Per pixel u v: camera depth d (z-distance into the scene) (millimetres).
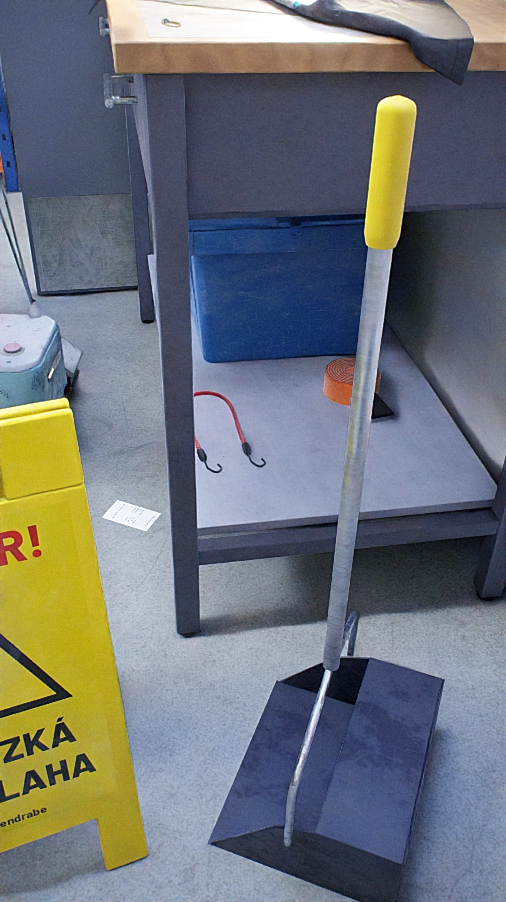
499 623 1361
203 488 1312
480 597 1406
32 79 2020
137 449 1747
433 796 1100
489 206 1000
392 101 582
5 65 1989
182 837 1044
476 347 1513
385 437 1446
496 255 1402
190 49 790
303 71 821
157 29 836
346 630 1045
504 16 992
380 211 624
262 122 872
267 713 1201
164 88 816
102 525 1540
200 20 897
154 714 1196
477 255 1477
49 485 802
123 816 982
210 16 925
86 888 989
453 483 1340
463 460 1394
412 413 1514
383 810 956
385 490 1320
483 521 1289
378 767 1003
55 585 842
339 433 1453
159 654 1288
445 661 1292
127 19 892
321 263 1541
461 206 994
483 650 1312
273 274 1538
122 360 2067
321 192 931
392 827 940
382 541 1271
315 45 808
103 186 2212
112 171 2193
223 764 1131
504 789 1111
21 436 775
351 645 1151
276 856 994
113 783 959
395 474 1356
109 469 1686
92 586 859
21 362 1566
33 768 909
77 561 842
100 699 911
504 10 1040
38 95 2044
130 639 1312
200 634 1324
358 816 949
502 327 1402
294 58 812
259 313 1589
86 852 1025
